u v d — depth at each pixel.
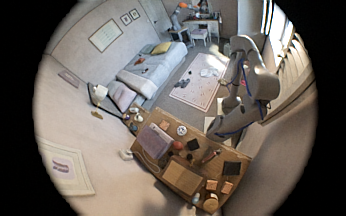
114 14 1.266
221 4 1.296
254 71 0.147
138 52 2.455
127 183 0.352
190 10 1.928
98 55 1.571
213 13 1.562
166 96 2.013
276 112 0.263
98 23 1.120
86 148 0.345
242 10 0.760
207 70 1.901
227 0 1.095
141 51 2.310
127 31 1.831
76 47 1.012
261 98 0.150
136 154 0.685
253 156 0.543
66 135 0.267
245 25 0.985
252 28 0.937
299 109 0.190
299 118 0.180
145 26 2.134
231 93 0.450
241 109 0.229
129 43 2.080
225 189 0.360
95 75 1.731
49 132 0.159
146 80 1.481
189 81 1.964
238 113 0.233
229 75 1.698
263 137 0.527
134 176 0.445
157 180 0.543
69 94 0.591
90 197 0.137
